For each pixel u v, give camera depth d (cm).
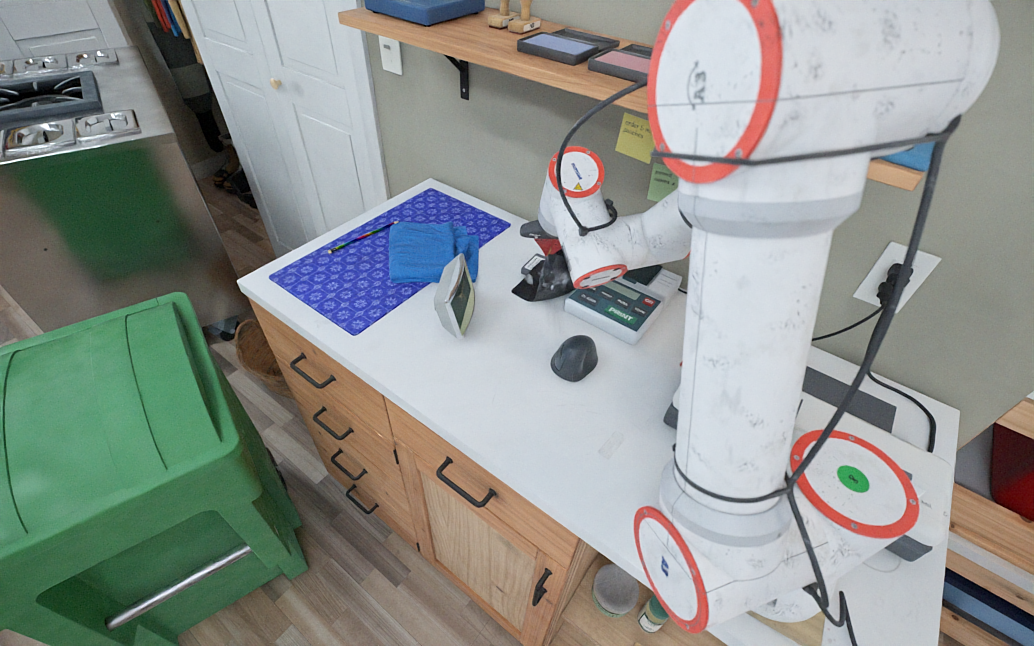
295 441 175.8
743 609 44.2
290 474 166.7
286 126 170.9
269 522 112.4
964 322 77.4
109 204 152.2
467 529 102.8
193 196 164.1
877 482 48.4
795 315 33.6
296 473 167.0
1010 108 61.5
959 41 27.8
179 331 100.8
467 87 110.7
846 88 26.4
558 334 93.0
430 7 83.0
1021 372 76.4
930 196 31.6
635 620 102.7
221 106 191.5
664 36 32.0
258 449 129.8
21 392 88.3
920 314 80.6
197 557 117.7
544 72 71.2
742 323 34.3
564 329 94.0
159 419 87.0
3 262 146.0
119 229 157.8
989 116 63.0
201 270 180.7
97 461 81.7
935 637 58.8
